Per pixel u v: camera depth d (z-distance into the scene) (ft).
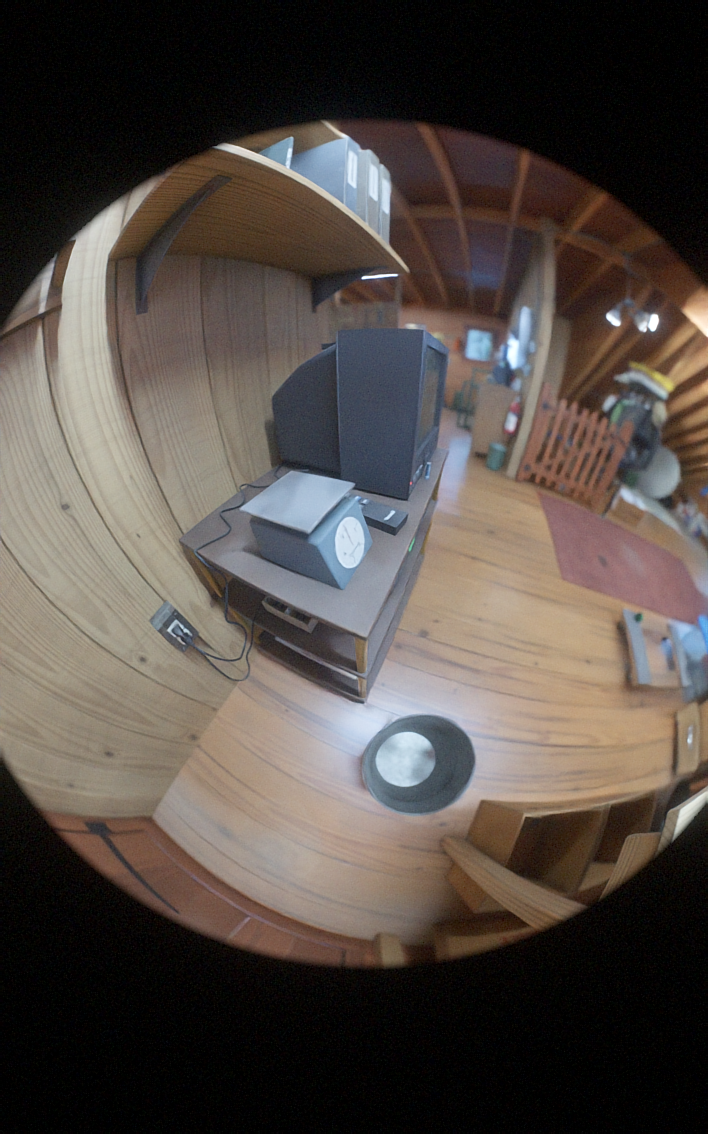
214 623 1.889
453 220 2.216
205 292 0.717
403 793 1.393
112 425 0.683
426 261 5.245
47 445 0.336
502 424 6.301
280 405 1.567
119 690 0.890
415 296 9.481
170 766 1.215
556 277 3.160
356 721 2.162
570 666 2.384
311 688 2.427
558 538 4.462
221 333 1.032
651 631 2.123
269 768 1.658
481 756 1.756
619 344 3.483
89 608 0.737
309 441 1.695
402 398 1.155
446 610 3.254
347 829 1.203
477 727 2.027
